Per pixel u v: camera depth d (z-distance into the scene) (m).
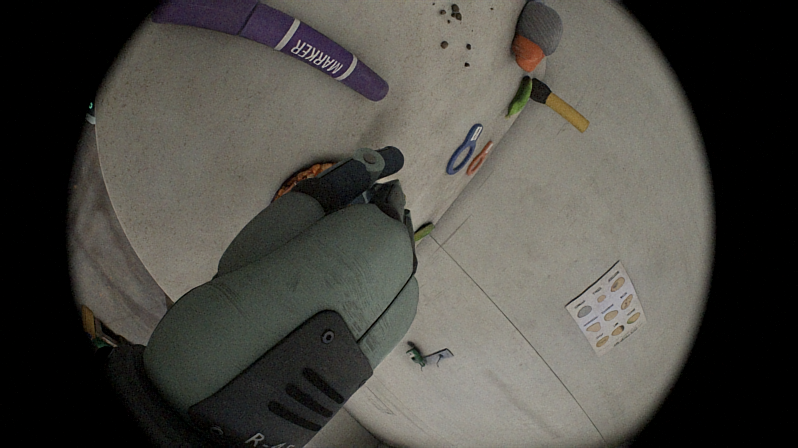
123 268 0.321
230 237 0.111
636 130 0.146
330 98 0.094
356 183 0.067
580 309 0.331
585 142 0.269
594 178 0.275
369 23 0.064
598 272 0.296
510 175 0.422
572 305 0.349
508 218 0.450
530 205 0.405
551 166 0.347
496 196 0.460
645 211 0.176
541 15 0.068
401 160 0.086
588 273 0.317
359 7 0.052
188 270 0.092
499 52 0.136
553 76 0.262
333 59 0.063
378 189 0.084
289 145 0.100
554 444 0.287
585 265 0.323
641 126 0.128
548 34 0.083
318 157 0.124
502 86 0.202
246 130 0.073
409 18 0.070
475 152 0.338
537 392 0.419
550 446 0.300
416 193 0.295
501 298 0.499
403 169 0.215
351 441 1.826
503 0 0.068
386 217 0.053
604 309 0.276
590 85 0.200
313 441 1.587
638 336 0.164
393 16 0.065
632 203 0.206
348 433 1.938
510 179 0.425
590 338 0.300
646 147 0.135
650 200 0.159
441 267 0.617
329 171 0.062
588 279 0.318
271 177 0.107
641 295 0.184
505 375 0.512
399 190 0.083
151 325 0.614
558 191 0.349
